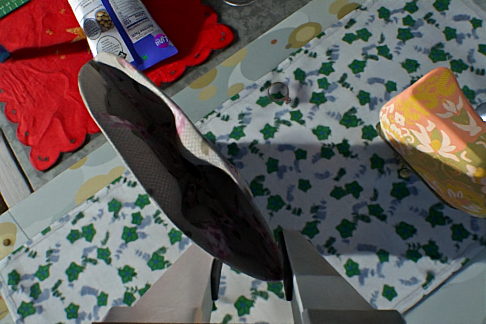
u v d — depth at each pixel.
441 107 0.161
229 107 0.279
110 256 0.257
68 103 0.396
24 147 0.388
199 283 0.093
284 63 0.284
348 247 0.243
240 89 0.283
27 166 0.381
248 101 0.279
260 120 0.273
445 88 0.163
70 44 0.417
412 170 0.232
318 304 0.082
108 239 0.260
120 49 0.388
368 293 0.234
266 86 0.281
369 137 0.262
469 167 0.158
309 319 0.074
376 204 0.248
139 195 0.267
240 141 0.270
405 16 0.285
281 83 0.277
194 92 0.286
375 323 0.072
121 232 0.261
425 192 0.247
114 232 0.261
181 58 0.396
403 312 0.229
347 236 0.245
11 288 0.258
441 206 0.244
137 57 0.391
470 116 0.158
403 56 0.276
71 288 0.254
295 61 0.284
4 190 0.377
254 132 0.271
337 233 0.246
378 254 0.240
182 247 0.254
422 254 0.237
